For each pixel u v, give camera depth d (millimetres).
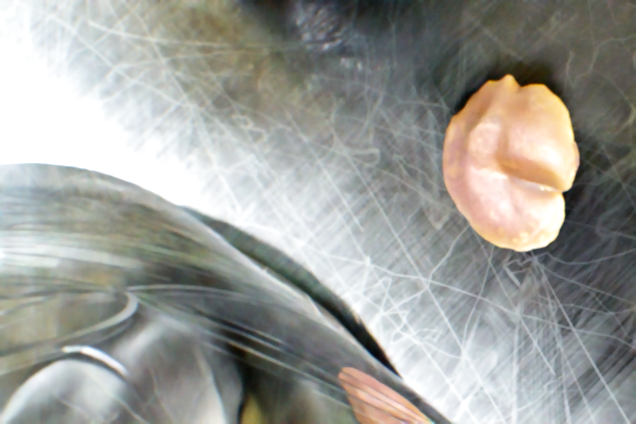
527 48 429
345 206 424
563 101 431
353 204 424
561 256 431
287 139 422
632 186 433
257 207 421
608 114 432
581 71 431
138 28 417
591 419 432
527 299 430
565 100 431
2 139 413
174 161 418
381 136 425
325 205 423
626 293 433
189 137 419
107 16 416
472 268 428
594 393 432
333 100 423
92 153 415
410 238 426
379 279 425
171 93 418
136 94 417
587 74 431
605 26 432
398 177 425
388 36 425
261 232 421
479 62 428
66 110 415
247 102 420
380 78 425
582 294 432
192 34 418
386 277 425
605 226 432
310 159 422
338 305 424
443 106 427
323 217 423
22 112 413
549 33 430
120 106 416
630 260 433
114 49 416
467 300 428
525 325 430
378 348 425
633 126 433
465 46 427
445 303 427
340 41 423
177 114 418
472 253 428
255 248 421
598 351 432
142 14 417
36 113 414
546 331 431
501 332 429
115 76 416
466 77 427
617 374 433
